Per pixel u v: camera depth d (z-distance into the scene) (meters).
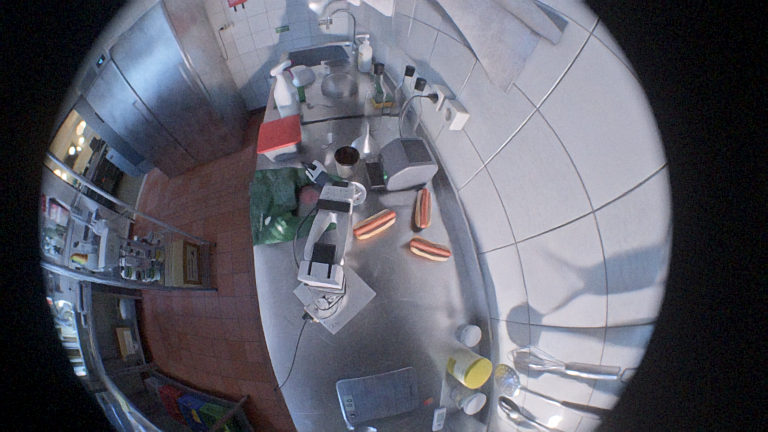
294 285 0.442
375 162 0.537
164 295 1.105
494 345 0.332
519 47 0.116
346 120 0.639
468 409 0.235
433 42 0.332
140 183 1.565
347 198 0.275
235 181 1.554
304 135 0.608
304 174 0.539
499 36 0.113
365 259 0.471
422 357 0.383
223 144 1.474
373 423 0.303
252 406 0.853
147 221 1.359
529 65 0.126
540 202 0.212
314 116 0.646
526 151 0.219
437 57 0.355
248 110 1.783
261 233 0.476
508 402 0.163
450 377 0.354
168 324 1.003
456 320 0.417
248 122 1.851
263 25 0.844
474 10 0.086
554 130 0.142
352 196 0.283
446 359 0.377
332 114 0.651
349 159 0.549
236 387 0.908
